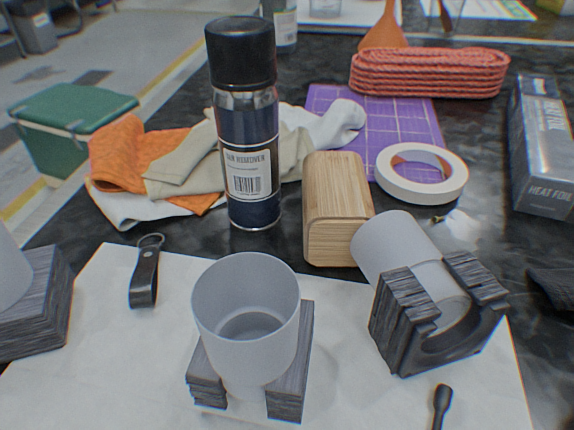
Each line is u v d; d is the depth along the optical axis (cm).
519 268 39.6
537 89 59.0
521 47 88.9
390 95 68.6
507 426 28.2
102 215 46.9
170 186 47.8
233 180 40.0
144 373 31.8
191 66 83.1
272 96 35.3
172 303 37.0
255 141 36.5
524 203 45.2
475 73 65.4
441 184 46.9
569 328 34.3
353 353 32.8
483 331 30.3
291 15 83.1
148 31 375.4
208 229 44.7
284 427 28.5
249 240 43.3
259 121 35.3
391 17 82.7
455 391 30.2
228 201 43.2
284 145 52.0
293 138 52.5
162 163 49.9
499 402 29.5
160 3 458.7
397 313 27.9
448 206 47.1
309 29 98.6
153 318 35.8
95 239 43.8
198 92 73.0
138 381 31.3
